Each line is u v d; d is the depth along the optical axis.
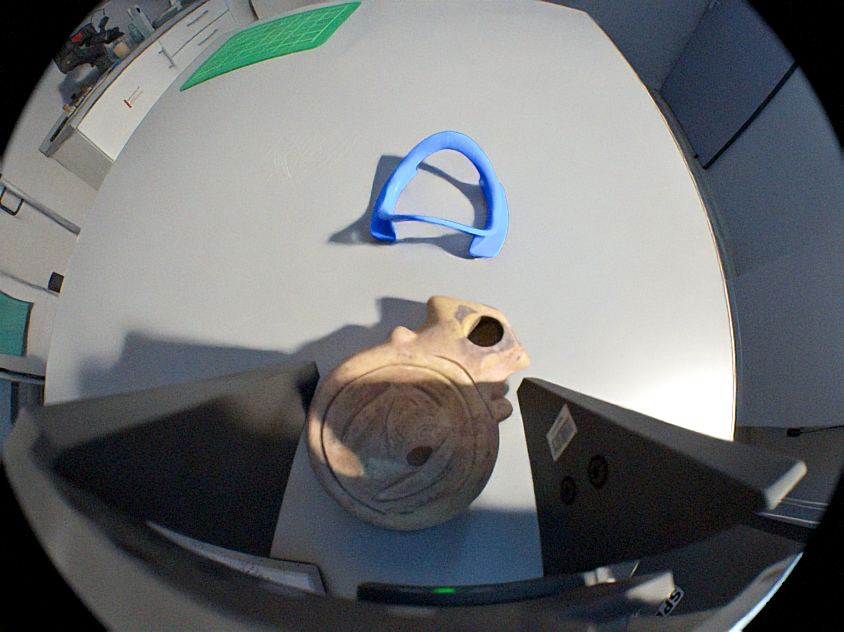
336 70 0.188
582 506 0.053
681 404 0.109
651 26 0.907
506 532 0.102
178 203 0.161
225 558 0.089
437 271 0.134
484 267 0.133
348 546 0.103
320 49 0.206
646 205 0.140
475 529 0.103
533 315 0.126
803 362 0.435
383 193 0.143
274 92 0.187
